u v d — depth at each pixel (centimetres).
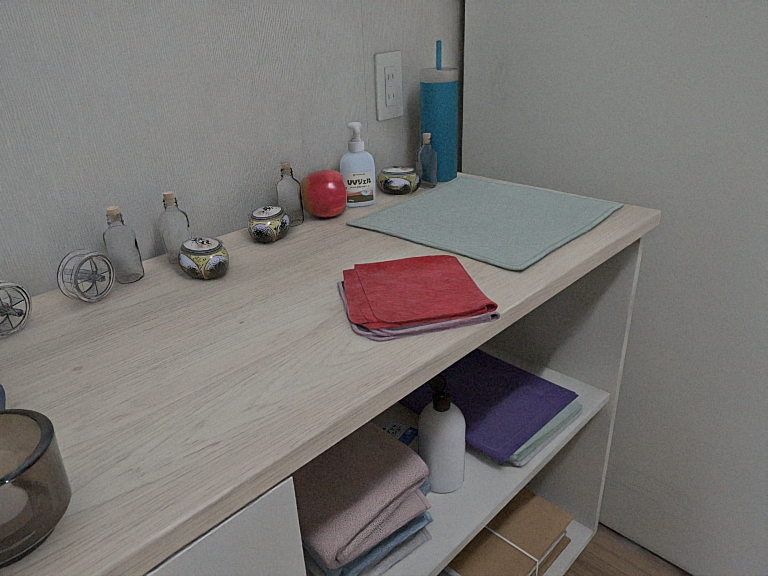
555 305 115.0
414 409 106.8
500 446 97.4
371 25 105.6
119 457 48.1
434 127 111.6
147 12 78.0
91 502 43.9
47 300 75.3
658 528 128.9
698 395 111.8
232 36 87.3
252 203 98.1
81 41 73.4
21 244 75.0
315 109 101.9
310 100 100.7
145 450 48.7
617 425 127.0
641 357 117.4
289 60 95.5
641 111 101.3
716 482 115.5
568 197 102.6
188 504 43.2
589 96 106.7
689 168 99.1
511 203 101.4
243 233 94.7
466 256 82.0
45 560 39.4
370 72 108.6
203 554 44.7
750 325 100.9
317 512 74.8
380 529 75.9
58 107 73.6
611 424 116.0
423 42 116.3
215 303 72.5
